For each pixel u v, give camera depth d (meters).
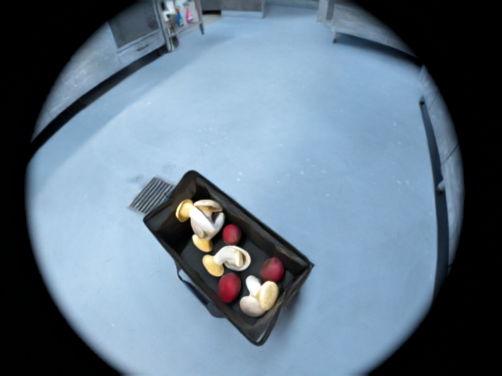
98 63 1.229
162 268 0.656
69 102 1.158
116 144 1.041
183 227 0.680
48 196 0.859
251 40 1.890
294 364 0.485
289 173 0.866
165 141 1.027
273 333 0.535
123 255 0.685
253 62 1.548
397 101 1.184
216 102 1.215
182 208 0.577
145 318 0.566
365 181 0.824
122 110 1.242
